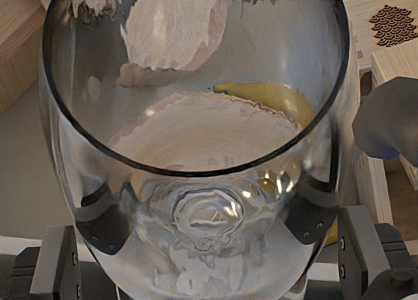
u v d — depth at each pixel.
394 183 0.818
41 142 0.825
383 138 0.095
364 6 0.777
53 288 0.234
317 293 0.557
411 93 0.086
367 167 0.777
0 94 0.794
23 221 0.807
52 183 0.816
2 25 0.760
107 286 0.610
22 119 0.829
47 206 0.811
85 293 0.673
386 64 0.743
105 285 0.605
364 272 0.232
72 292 0.254
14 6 0.764
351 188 0.827
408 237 0.807
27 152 0.822
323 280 0.494
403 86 0.089
